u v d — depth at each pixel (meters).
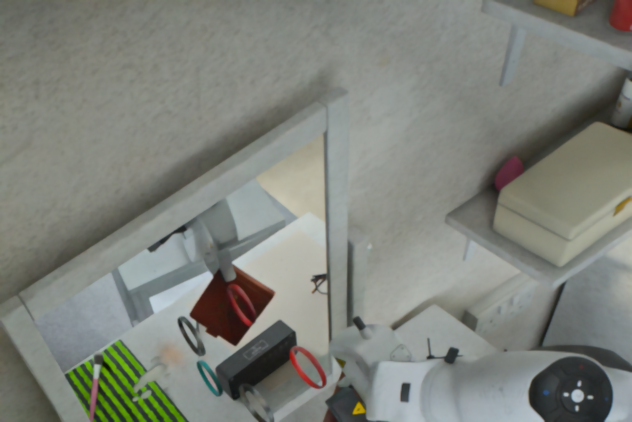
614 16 0.764
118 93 0.684
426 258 1.186
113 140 0.715
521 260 1.047
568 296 1.517
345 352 0.820
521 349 1.681
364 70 0.834
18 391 0.883
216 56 0.715
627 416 0.672
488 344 1.192
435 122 0.964
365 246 0.946
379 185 0.990
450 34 0.870
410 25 0.826
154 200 0.794
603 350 0.689
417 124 0.947
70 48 0.631
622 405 0.659
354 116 0.875
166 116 0.730
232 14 0.695
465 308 1.385
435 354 1.206
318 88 0.814
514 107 1.035
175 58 0.692
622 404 0.659
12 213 0.709
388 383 0.743
